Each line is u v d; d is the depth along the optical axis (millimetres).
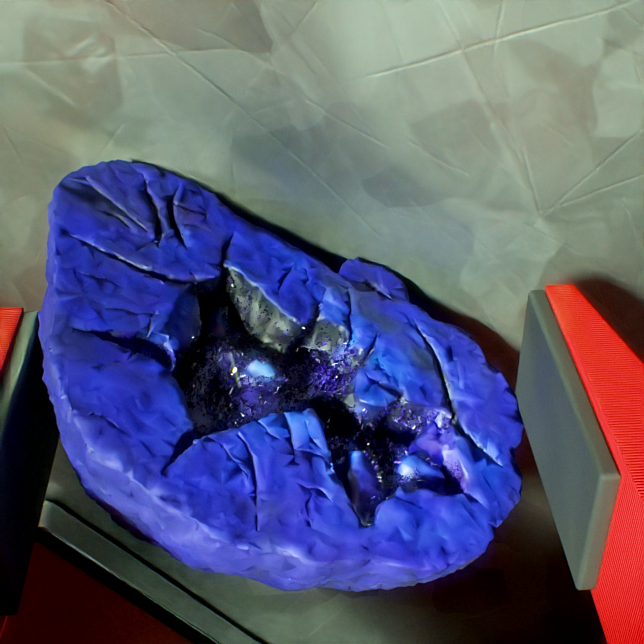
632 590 90
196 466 98
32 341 111
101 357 101
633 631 90
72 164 122
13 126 120
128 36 111
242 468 101
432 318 134
